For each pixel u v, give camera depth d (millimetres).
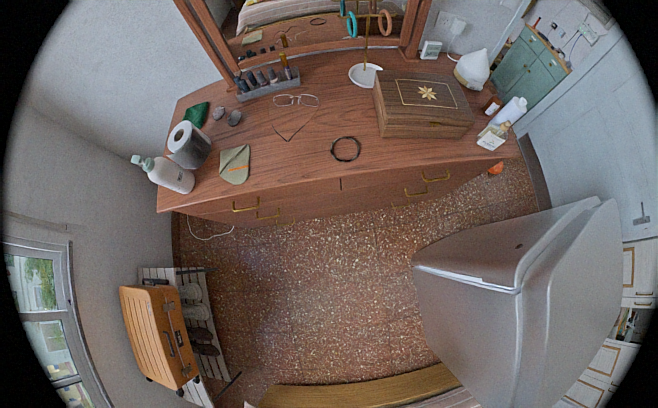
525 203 1185
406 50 507
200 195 467
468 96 495
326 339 1088
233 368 1043
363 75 514
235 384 1008
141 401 354
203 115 510
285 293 1162
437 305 793
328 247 1210
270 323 1122
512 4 244
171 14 246
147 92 466
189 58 429
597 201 313
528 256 314
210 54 382
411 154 459
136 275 767
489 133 390
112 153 657
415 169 532
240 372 1021
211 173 478
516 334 281
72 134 334
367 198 807
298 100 509
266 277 1187
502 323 341
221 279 1193
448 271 678
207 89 555
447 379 756
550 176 974
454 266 615
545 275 238
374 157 462
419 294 1045
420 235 1195
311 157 469
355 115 489
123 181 760
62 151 284
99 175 565
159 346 485
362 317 1110
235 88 531
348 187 617
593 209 253
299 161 469
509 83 1187
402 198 918
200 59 453
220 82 556
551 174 960
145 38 265
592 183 556
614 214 210
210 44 351
